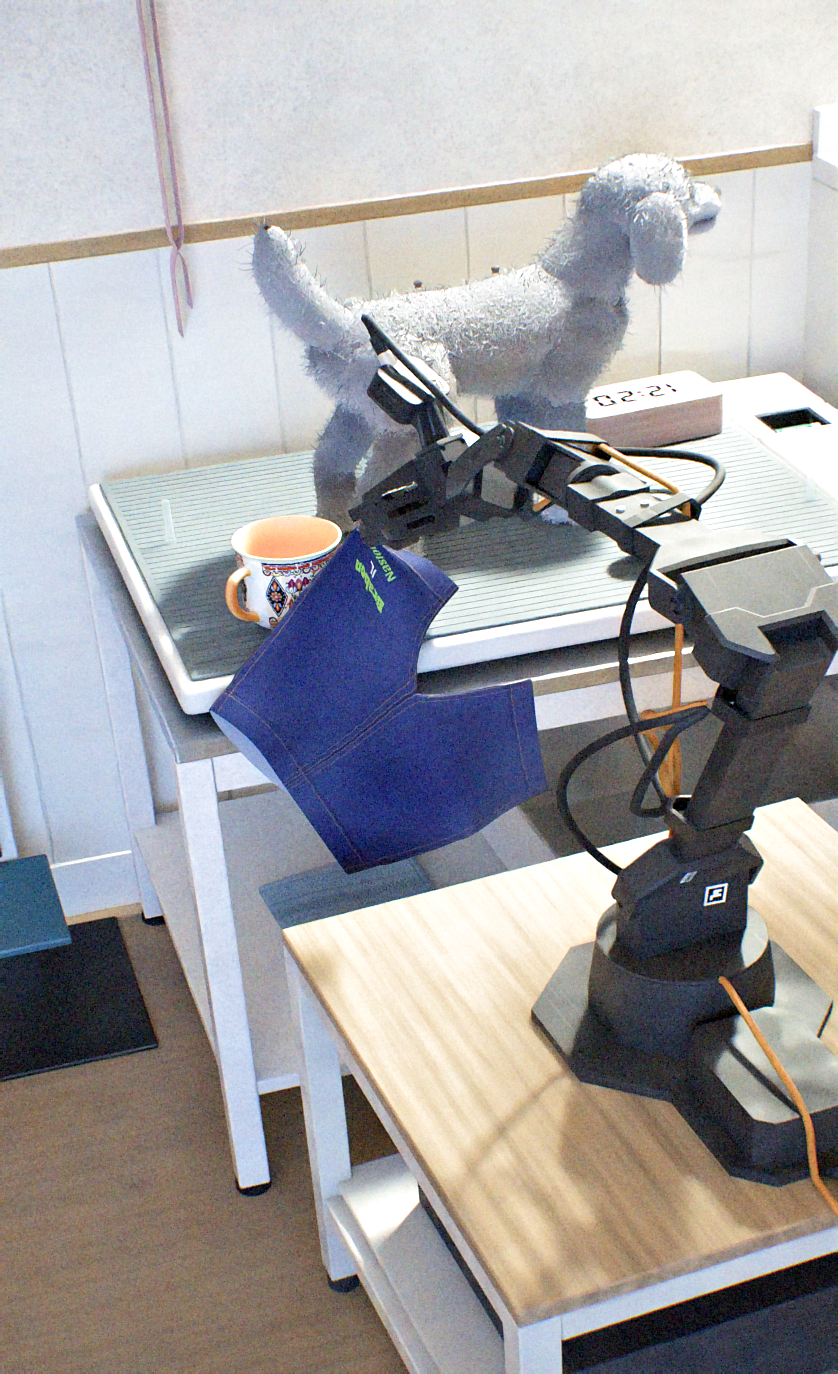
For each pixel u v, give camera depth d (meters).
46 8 1.911
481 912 1.688
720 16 2.097
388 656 1.736
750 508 1.962
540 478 1.493
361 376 1.791
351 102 2.037
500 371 1.852
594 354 1.864
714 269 2.241
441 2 2.011
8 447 2.120
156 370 2.122
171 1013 2.265
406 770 1.776
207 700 1.726
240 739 1.725
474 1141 1.447
